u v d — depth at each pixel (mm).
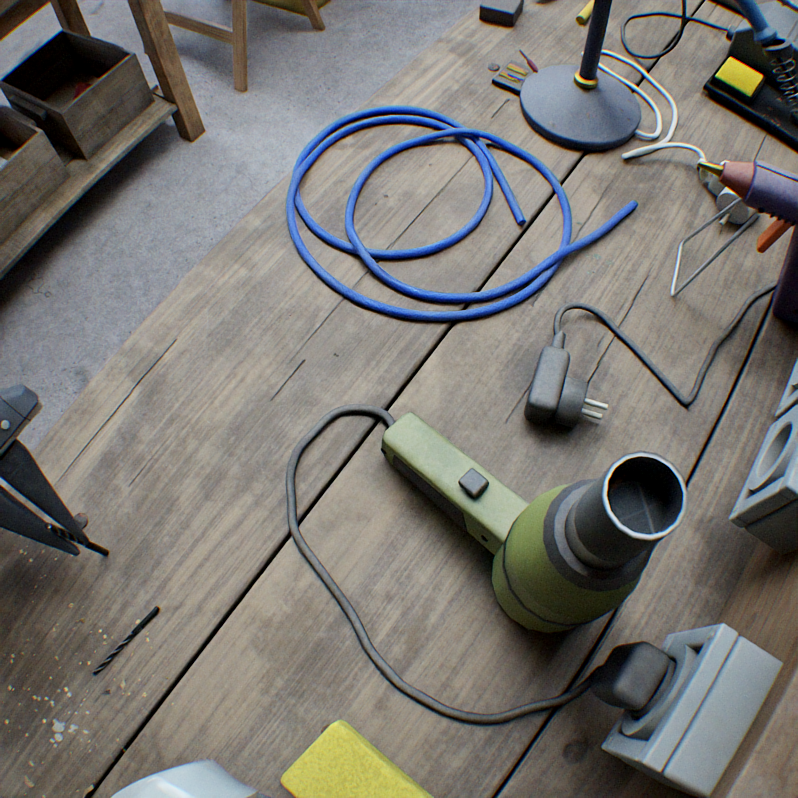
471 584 457
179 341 545
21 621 452
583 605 315
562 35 696
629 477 264
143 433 512
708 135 627
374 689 430
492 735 414
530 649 437
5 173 1402
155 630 449
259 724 422
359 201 597
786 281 486
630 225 578
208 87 1942
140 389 528
